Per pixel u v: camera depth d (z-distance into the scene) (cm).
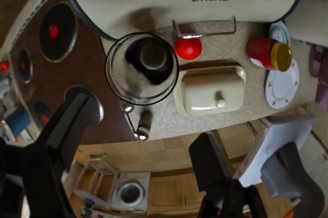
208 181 6.5
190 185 157.3
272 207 81.6
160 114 34.5
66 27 22.0
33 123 40.3
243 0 12.1
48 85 31.1
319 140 88.7
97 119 35.9
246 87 29.6
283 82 26.9
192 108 26.4
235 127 149.4
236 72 27.1
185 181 165.1
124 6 13.0
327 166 50.3
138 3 13.1
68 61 27.6
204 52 26.1
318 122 94.7
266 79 27.9
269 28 19.2
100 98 33.2
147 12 15.3
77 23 22.3
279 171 33.3
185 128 36.6
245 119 34.7
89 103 6.0
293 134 34.3
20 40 20.6
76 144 5.1
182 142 162.8
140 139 27.5
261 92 29.9
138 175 195.4
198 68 26.7
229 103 25.4
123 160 188.3
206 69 26.5
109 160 191.7
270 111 32.9
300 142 37.6
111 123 37.4
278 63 16.1
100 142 42.2
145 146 168.7
